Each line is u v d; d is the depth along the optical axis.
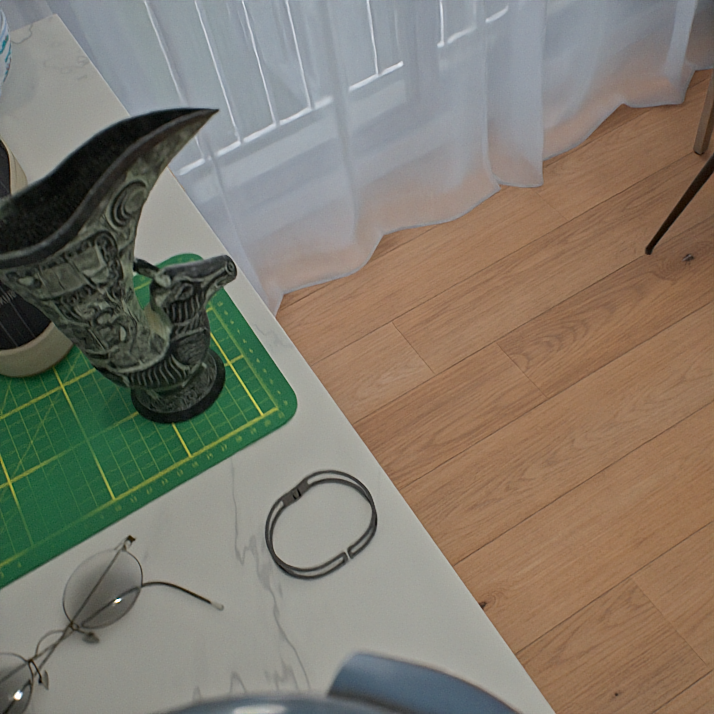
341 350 1.909
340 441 0.509
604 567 1.542
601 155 2.167
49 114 0.741
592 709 1.409
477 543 1.598
